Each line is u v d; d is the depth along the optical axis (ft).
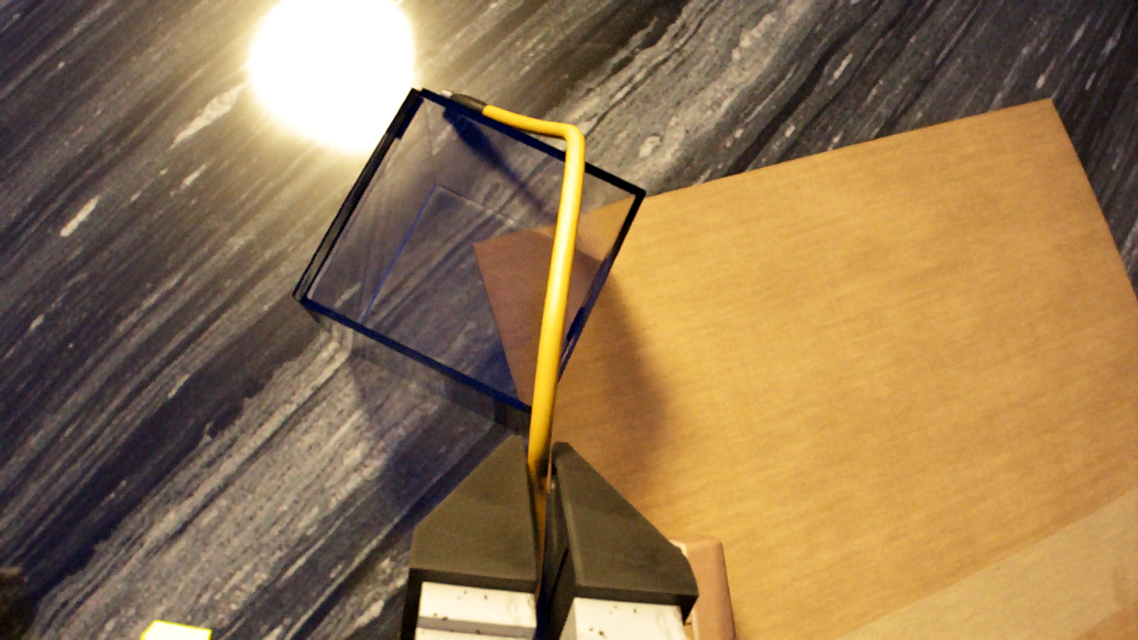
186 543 0.887
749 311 1.012
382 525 0.918
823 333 1.016
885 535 0.963
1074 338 1.057
